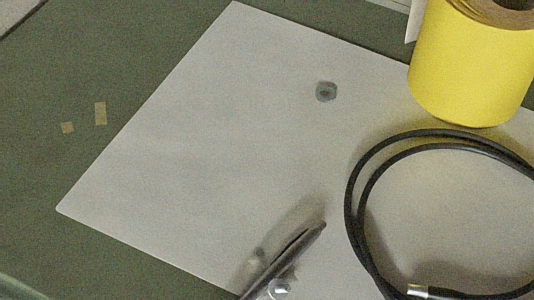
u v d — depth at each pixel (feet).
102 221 1.774
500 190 1.900
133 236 1.750
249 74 2.138
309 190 1.867
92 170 1.874
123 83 2.091
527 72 1.898
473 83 1.903
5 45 2.169
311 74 2.150
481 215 1.843
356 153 1.957
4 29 2.235
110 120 1.995
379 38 2.279
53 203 1.804
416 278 1.713
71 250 1.719
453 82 1.932
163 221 1.783
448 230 1.808
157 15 2.296
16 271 1.675
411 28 2.215
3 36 2.244
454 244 1.781
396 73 2.172
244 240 1.759
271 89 2.102
